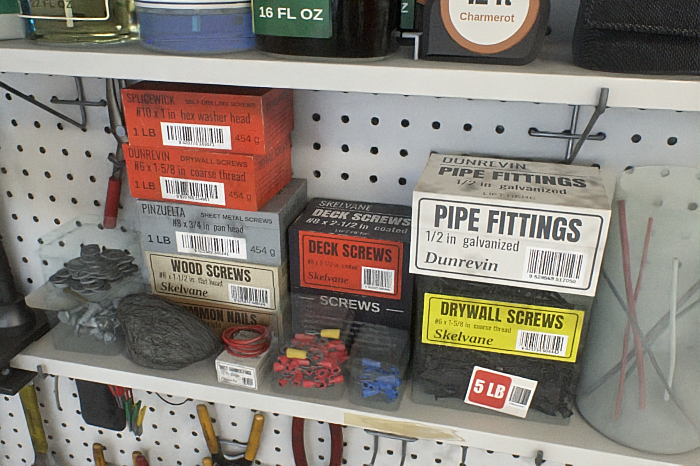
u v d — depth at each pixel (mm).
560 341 425
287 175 535
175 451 738
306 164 547
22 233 656
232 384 493
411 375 506
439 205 399
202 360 502
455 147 509
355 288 497
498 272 409
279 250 490
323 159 541
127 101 465
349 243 482
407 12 404
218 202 485
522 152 498
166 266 522
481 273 412
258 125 453
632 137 497
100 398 694
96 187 610
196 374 505
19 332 533
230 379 491
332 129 528
